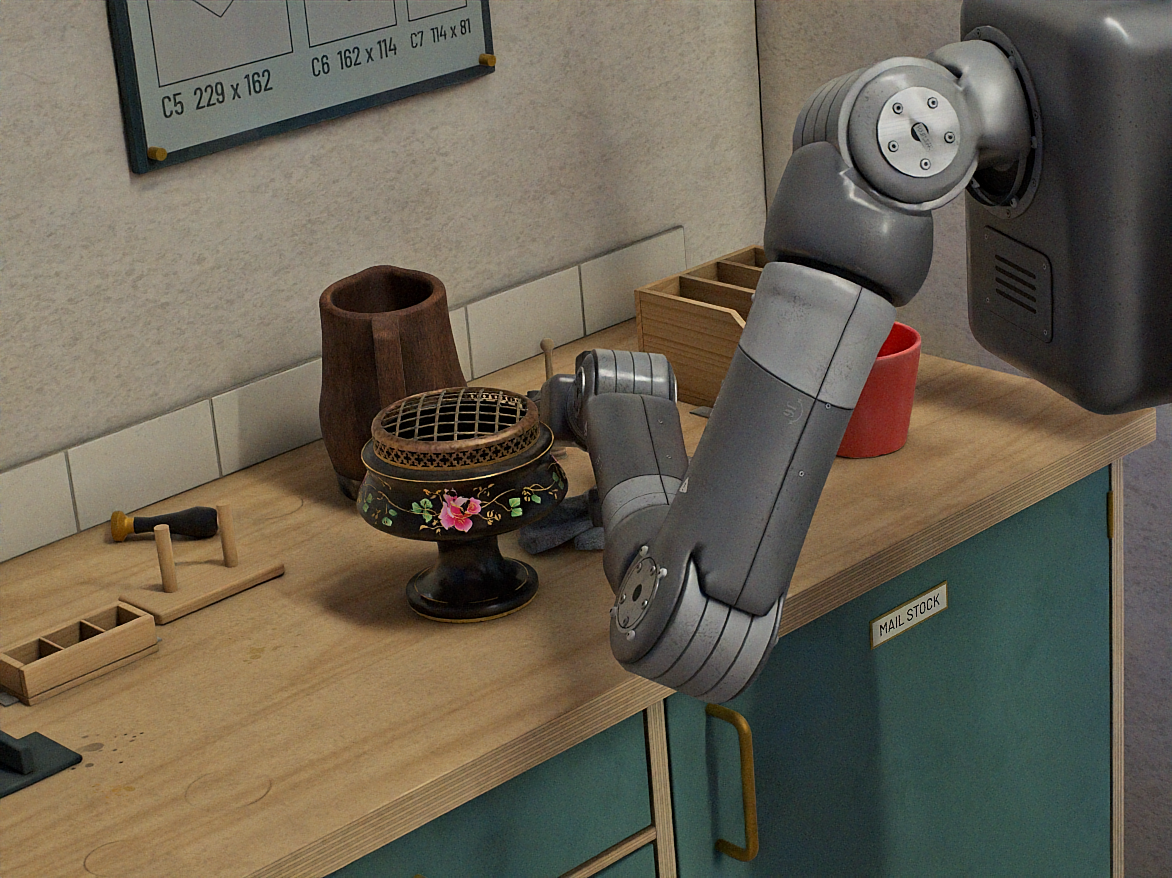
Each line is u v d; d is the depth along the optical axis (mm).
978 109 1599
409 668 1862
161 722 1812
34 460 2111
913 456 2170
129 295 2151
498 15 2374
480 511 1869
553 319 2496
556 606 1943
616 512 1714
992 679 2202
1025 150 1614
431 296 2126
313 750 1754
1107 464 2194
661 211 2582
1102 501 2264
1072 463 2155
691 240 2622
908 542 2017
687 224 2613
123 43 2080
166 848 1642
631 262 2555
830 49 2555
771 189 2676
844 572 1967
